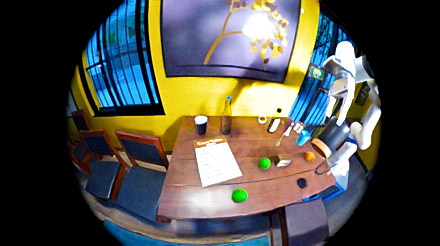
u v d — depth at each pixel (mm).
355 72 204
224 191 415
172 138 1154
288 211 544
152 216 514
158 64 652
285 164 511
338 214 646
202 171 474
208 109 950
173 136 1134
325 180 434
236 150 598
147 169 834
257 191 419
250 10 462
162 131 1072
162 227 677
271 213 702
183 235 659
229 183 445
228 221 809
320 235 334
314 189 404
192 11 447
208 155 549
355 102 993
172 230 677
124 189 603
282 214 566
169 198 364
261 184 445
